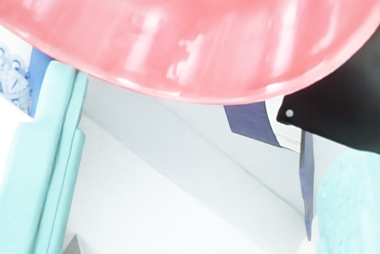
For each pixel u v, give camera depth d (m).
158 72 0.308
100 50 0.322
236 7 0.291
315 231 0.541
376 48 0.300
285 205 0.693
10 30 0.321
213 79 0.286
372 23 0.181
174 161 0.640
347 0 0.212
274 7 0.269
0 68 0.381
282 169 0.624
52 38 0.323
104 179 0.621
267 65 0.259
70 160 0.125
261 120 0.547
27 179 0.118
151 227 0.636
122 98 0.625
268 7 0.273
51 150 0.124
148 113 0.635
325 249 0.166
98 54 0.322
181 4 0.313
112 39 0.322
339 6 0.218
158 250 0.636
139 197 0.635
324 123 0.336
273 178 0.656
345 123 0.329
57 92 0.134
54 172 0.122
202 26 0.302
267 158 0.620
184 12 0.311
